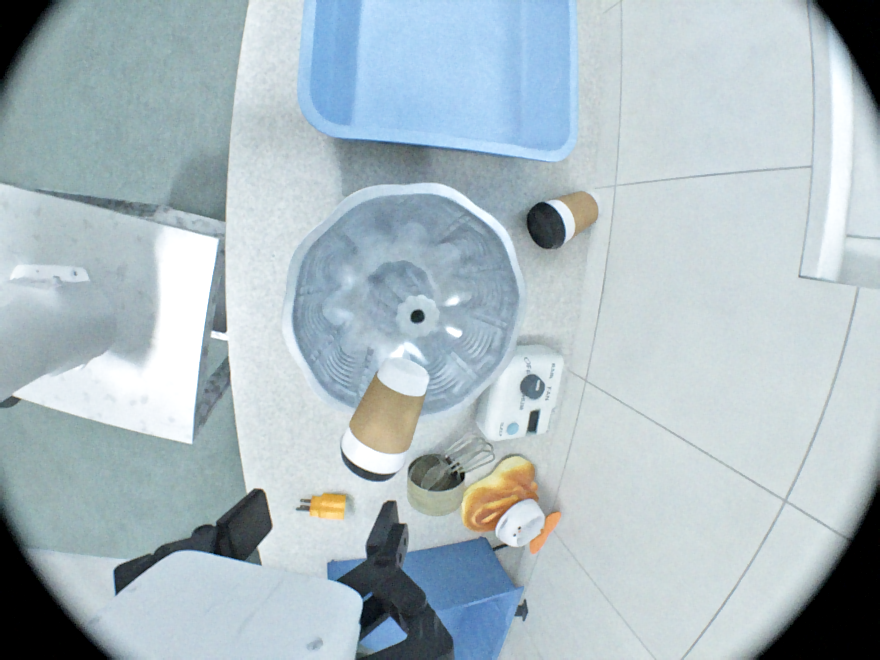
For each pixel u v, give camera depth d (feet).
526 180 1.429
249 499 0.546
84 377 1.444
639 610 1.061
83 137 2.765
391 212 1.094
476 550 1.680
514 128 1.352
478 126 1.306
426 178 1.302
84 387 1.451
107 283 1.415
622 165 1.373
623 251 1.386
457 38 1.203
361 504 1.514
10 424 2.937
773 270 0.779
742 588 0.713
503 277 1.191
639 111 1.251
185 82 3.022
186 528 3.980
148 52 2.802
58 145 2.676
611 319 1.450
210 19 2.932
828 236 0.640
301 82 0.849
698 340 1.027
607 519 1.343
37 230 1.234
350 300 1.276
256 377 1.257
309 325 1.091
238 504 0.525
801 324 0.697
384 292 1.134
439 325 1.399
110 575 3.697
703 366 1.000
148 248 1.457
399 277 1.189
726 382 0.912
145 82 2.874
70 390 1.425
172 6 2.754
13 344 0.836
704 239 1.009
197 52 2.983
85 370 1.441
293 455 1.364
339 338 1.225
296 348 0.962
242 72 1.021
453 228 1.173
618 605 1.171
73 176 2.813
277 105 1.086
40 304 1.048
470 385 1.205
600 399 1.486
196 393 1.671
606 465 1.402
